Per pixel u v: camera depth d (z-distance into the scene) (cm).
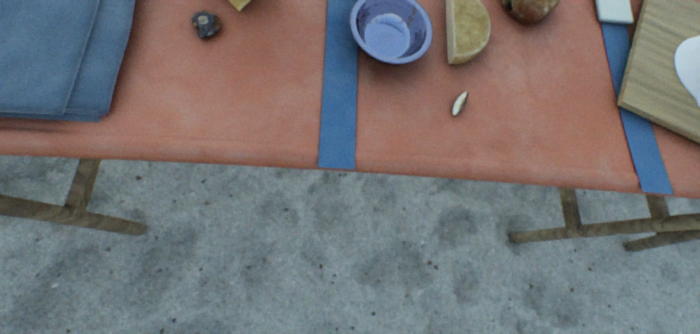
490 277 113.8
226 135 57.4
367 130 62.5
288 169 111.0
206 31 61.4
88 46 56.2
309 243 105.8
